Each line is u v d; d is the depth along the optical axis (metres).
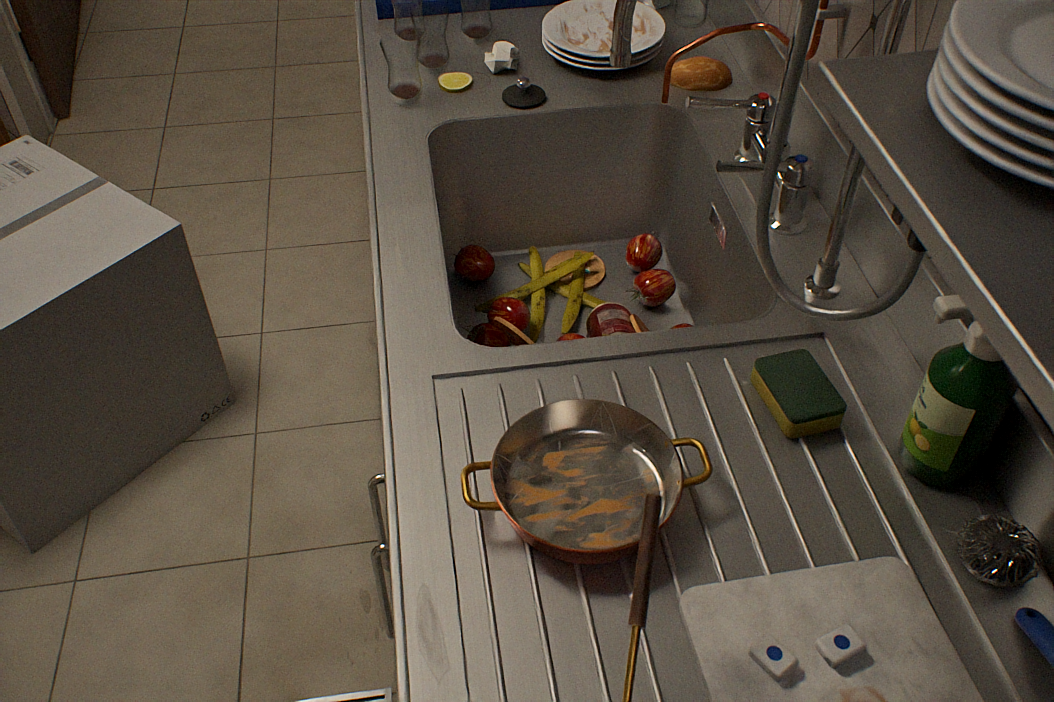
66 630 1.916
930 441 0.976
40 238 1.933
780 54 1.438
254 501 2.121
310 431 2.257
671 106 1.532
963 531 0.942
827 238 1.176
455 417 1.093
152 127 3.156
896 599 0.913
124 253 1.897
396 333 1.180
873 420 1.076
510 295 1.588
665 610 0.923
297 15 3.682
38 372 1.852
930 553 0.965
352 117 3.191
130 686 1.834
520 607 0.927
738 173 1.403
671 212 1.626
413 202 1.364
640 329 1.429
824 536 0.979
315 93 3.296
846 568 0.936
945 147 0.628
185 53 3.487
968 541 0.932
